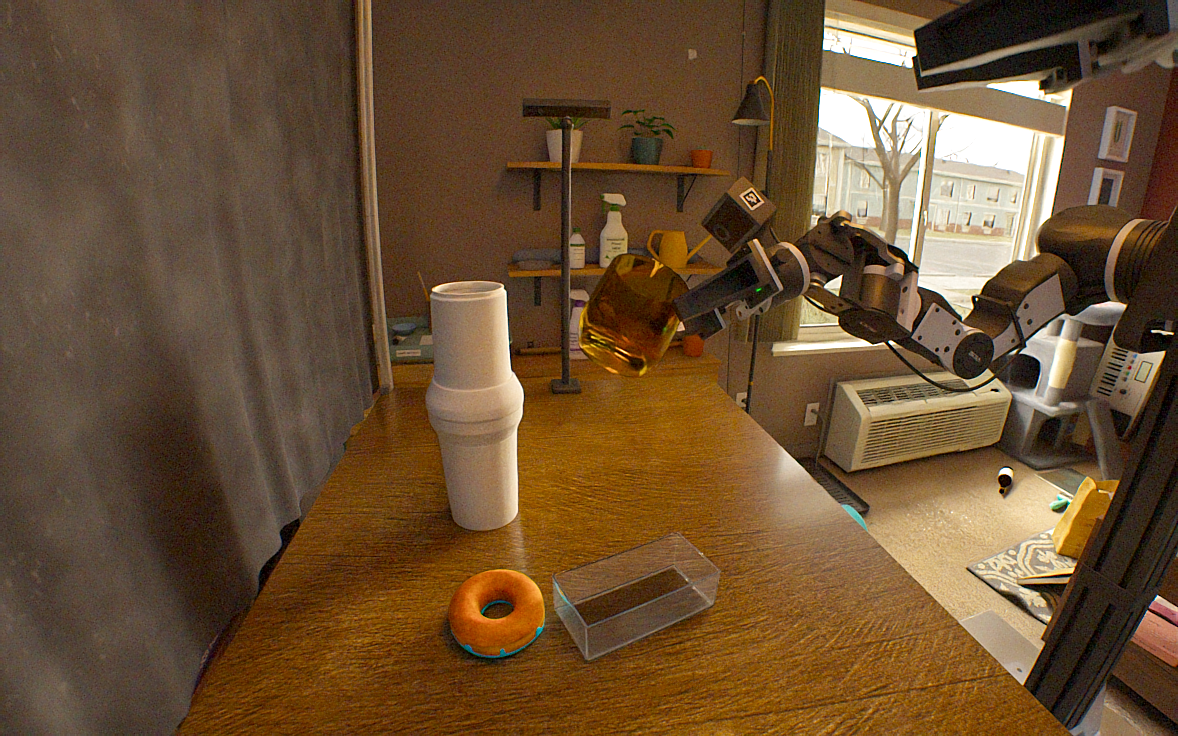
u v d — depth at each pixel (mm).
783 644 434
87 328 291
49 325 256
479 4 1499
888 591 492
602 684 395
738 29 1708
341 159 793
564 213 959
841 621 457
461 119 1600
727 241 494
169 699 315
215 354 440
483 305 527
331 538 561
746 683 394
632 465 770
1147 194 2472
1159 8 115
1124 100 2241
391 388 1026
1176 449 408
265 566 1438
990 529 1746
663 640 443
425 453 781
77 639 254
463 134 1616
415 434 843
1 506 218
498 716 361
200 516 395
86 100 278
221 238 462
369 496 654
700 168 1639
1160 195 2406
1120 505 459
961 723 340
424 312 1761
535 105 884
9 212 229
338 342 804
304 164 652
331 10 712
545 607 482
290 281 609
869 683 385
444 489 685
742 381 2146
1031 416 2199
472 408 538
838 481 2107
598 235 1826
